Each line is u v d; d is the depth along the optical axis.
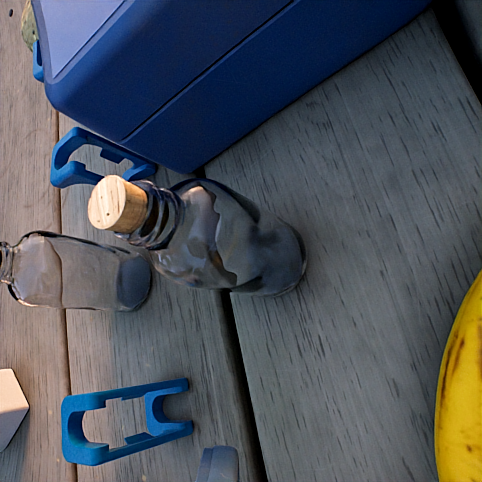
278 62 0.159
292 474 0.155
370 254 0.155
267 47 0.150
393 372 0.142
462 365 0.101
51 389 0.260
